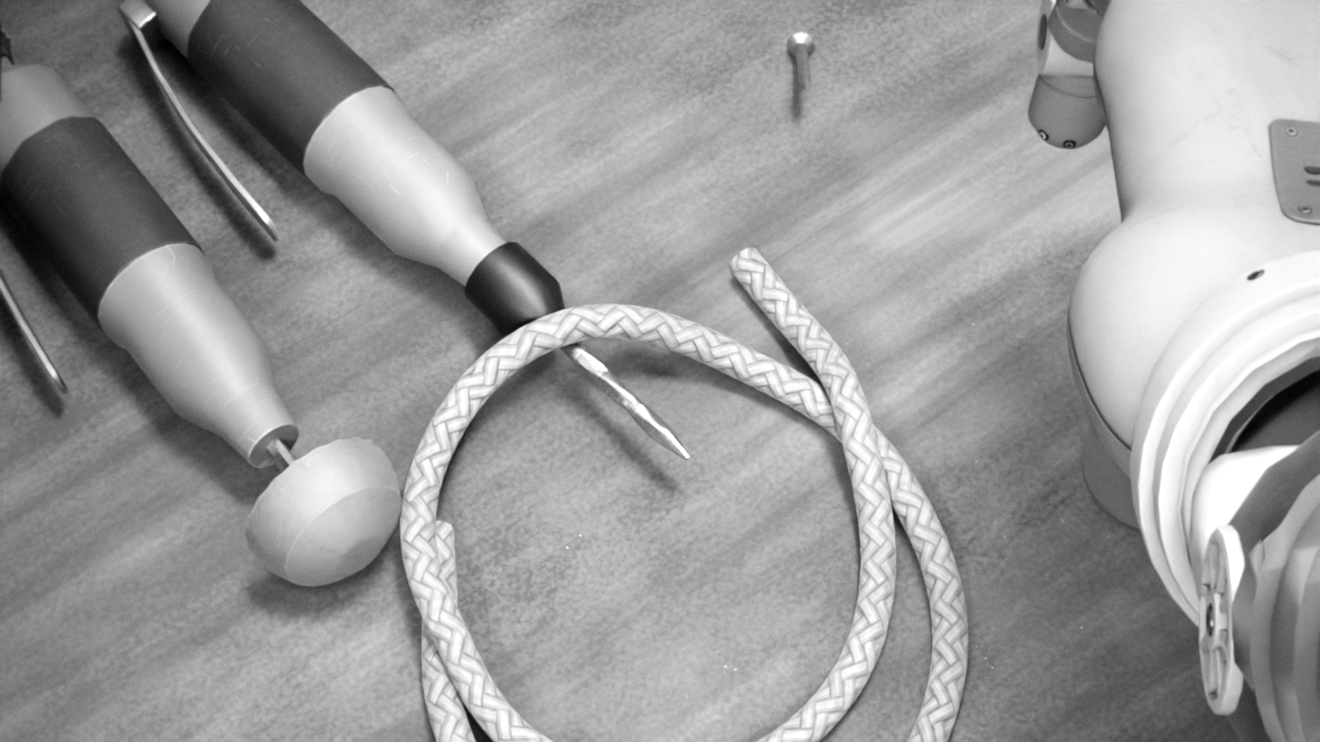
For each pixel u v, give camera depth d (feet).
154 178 3.515
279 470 3.334
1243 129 2.451
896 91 3.571
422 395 3.379
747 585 3.267
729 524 3.302
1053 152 3.530
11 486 3.325
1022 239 3.474
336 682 3.214
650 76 3.582
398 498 3.210
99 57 3.596
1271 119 2.465
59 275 3.383
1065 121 3.060
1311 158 2.431
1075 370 2.387
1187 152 2.440
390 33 3.612
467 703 3.156
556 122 3.551
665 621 3.247
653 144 3.536
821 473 3.331
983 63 3.590
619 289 3.443
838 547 3.288
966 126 3.548
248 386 3.255
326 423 3.362
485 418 3.365
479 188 3.508
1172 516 2.209
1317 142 2.445
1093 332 2.353
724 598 3.260
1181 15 2.548
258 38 3.454
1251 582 1.933
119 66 3.590
